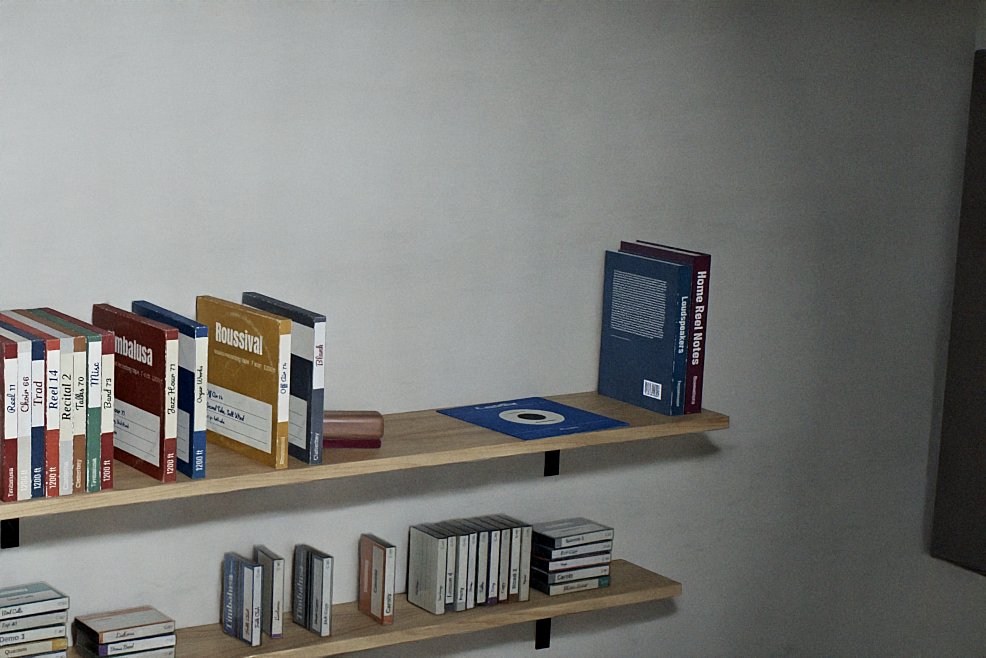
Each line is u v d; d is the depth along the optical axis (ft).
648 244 9.272
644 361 9.099
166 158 8.278
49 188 8.067
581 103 9.173
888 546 10.558
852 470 10.345
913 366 10.412
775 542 10.189
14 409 7.453
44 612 8.038
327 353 8.792
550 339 9.327
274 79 8.440
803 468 10.188
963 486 10.293
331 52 8.540
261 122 8.447
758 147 9.689
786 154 9.776
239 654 8.377
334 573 9.010
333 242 8.708
